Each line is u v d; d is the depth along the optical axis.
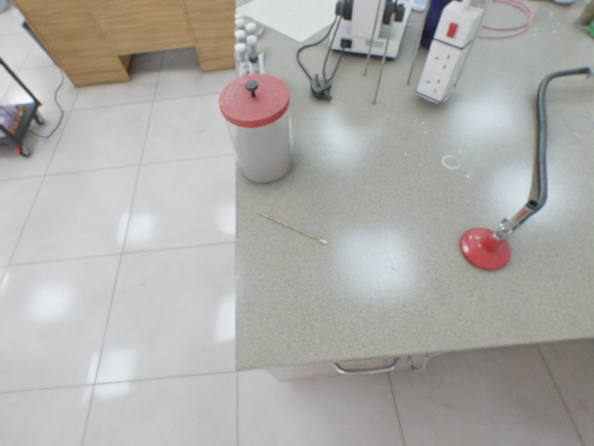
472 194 0.615
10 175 1.939
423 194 0.624
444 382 1.194
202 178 1.804
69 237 1.669
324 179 0.663
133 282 1.507
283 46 0.924
